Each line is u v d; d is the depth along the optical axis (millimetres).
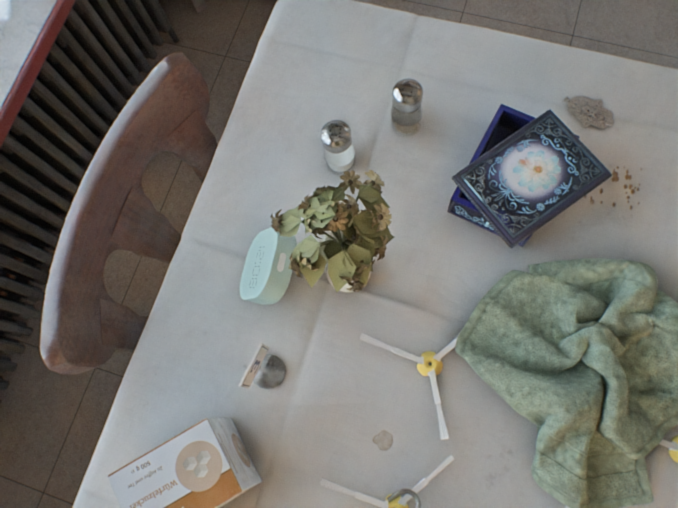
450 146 771
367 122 791
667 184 732
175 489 583
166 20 1662
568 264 694
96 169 751
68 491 1416
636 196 731
